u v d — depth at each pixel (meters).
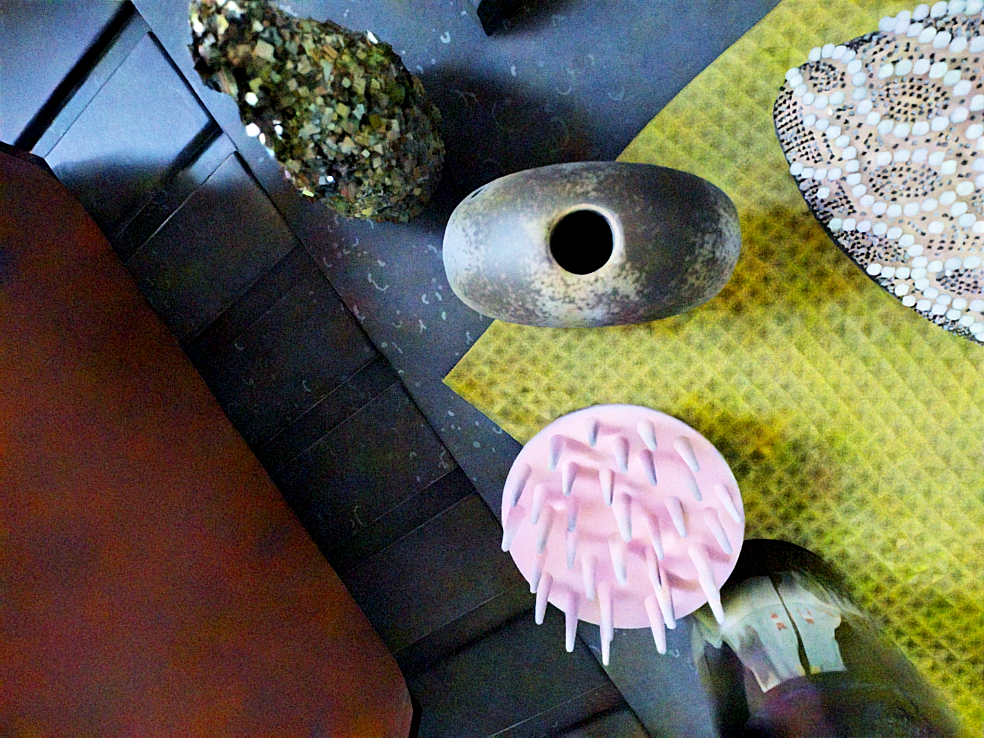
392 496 0.228
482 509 0.220
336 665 0.203
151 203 0.230
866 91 0.134
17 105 0.227
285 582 0.204
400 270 0.207
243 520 0.203
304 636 0.197
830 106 0.142
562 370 0.200
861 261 0.159
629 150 0.180
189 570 0.168
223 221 0.218
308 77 0.119
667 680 0.219
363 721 0.199
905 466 0.183
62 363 0.170
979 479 0.179
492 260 0.130
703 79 0.171
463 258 0.138
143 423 0.186
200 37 0.110
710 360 0.189
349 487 0.232
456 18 0.184
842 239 0.159
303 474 0.235
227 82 0.113
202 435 0.210
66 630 0.127
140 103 0.215
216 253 0.222
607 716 0.229
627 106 0.179
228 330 0.235
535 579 0.155
